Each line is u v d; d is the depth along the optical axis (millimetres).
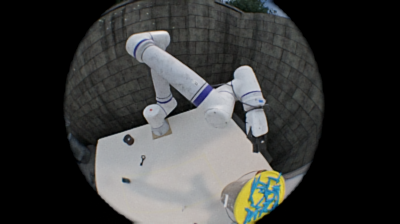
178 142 772
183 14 695
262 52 930
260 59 1029
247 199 160
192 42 960
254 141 252
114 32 461
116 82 903
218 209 292
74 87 379
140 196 334
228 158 633
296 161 325
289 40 382
